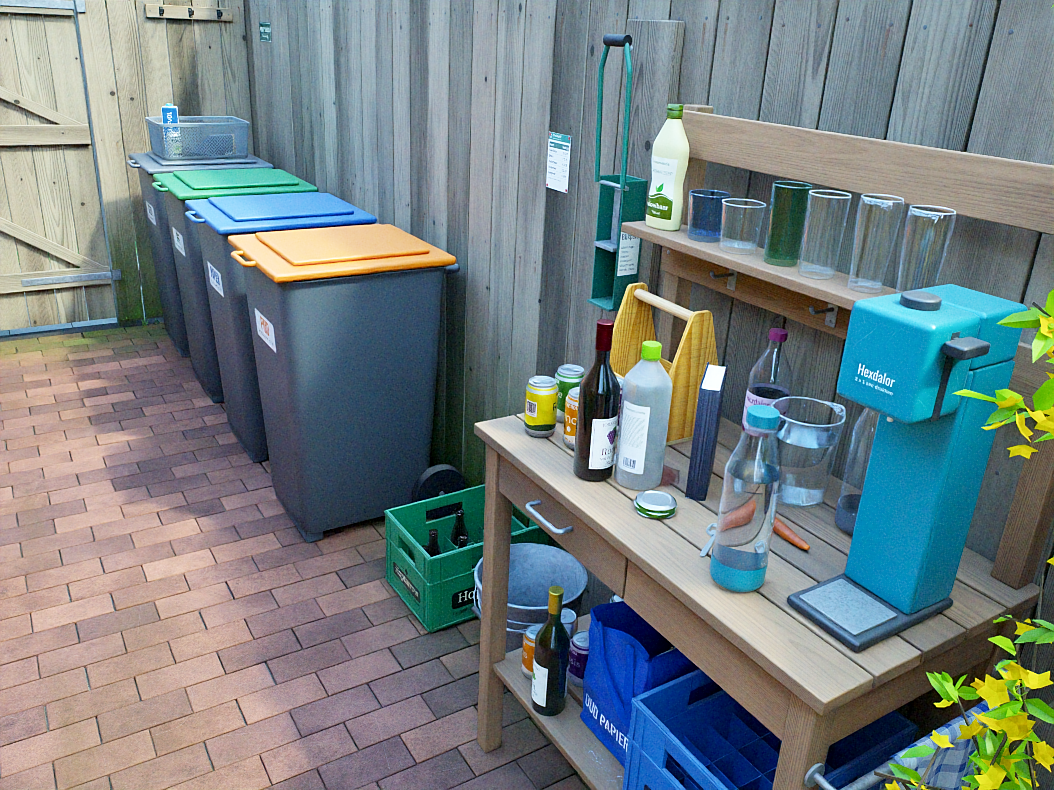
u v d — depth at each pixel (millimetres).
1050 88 1260
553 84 2308
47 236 4462
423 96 2967
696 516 1508
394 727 2169
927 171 1343
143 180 4244
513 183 2559
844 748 1668
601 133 2166
